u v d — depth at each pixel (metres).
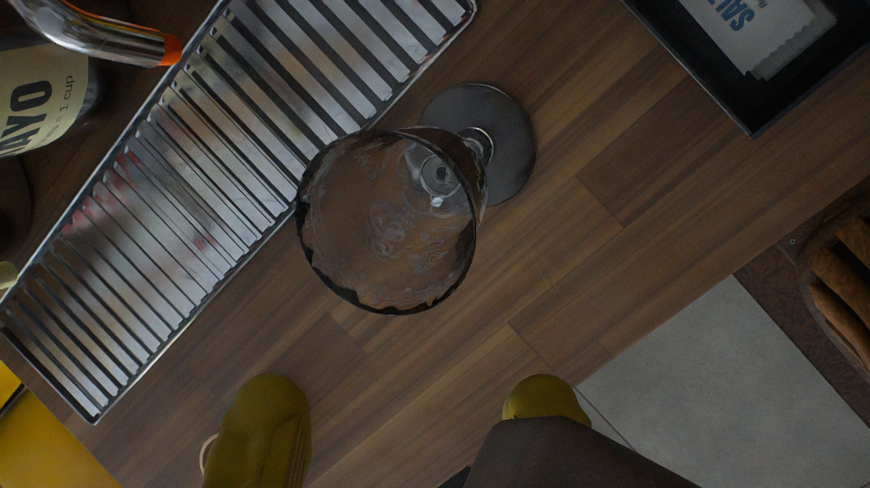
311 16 0.475
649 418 1.514
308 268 0.544
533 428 0.083
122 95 0.533
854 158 0.420
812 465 1.445
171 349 0.604
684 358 1.457
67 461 1.368
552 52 0.450
